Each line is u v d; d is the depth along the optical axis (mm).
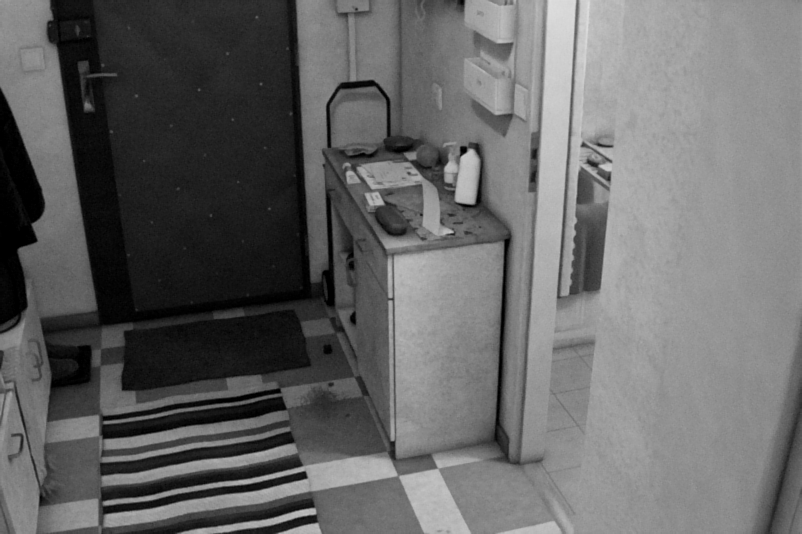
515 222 2606
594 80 3828
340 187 3130
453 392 2830
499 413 2941
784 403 494
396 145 3271
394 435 2843
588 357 3417
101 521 2616
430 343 2732
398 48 3557
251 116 3475
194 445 2950
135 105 3344
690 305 576
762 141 483
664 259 631
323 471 2833
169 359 3437
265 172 3582
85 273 3596
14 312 2789
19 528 2241
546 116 2365
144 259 3599
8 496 2176
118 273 3603
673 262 620
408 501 2699
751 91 486
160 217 3549
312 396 3214
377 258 2705
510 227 2649
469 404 2867
